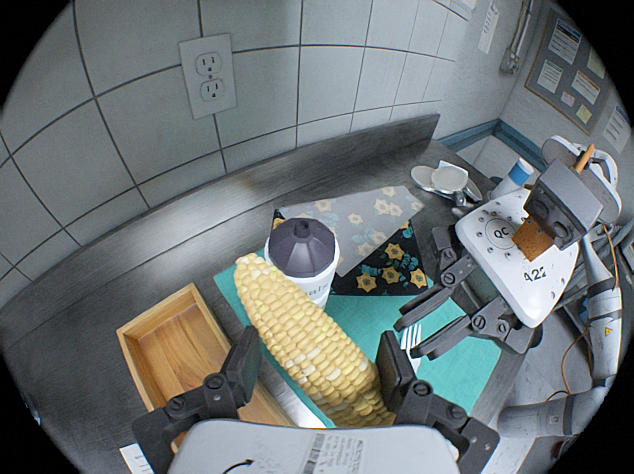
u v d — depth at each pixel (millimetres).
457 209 522
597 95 524
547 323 1180
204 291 352
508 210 141
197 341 291
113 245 299
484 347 309
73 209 225
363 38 330
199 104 266
